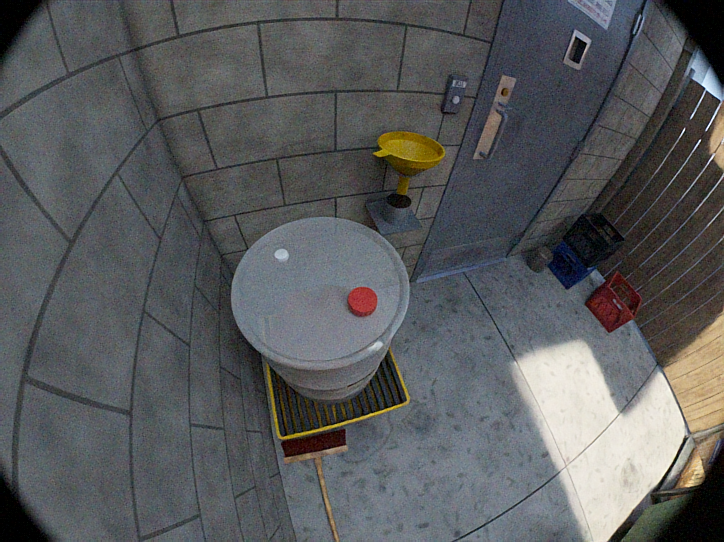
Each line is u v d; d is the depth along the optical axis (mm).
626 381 1200
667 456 774
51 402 154
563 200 1457
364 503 897
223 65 487
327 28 488
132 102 395
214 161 685
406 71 627
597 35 543
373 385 1134
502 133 900
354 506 887
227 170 725
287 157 759
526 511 814
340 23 484
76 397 194
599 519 679
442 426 1129
